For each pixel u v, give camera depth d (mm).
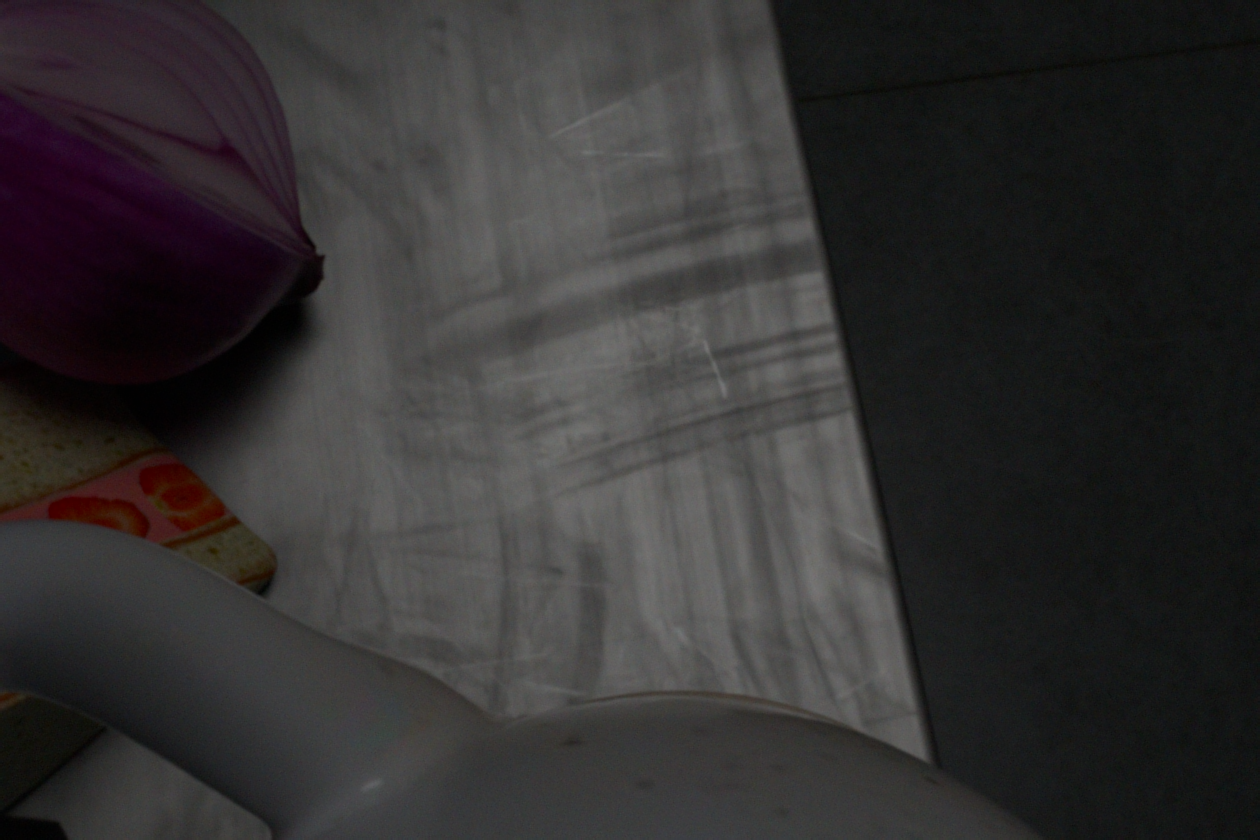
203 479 357
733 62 391
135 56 337
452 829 82
